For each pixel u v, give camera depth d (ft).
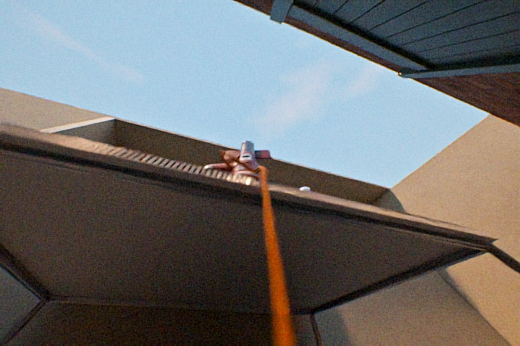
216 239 1.973
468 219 7.438
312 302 3.792
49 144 1.094
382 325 4.845
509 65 2.582
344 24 3.182
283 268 2.549
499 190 6.936
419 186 9.668
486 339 5.446
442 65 3.479
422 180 9.639
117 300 3.316
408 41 3.046
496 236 6.588
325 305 3.894
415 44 3.066
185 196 1.495
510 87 3.657
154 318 3.550
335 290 3.277
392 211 1.799
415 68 3.876
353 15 2.838
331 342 4.113
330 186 10.951
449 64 3.351
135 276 2.628
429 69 3.693
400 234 1.814
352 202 1.699
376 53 3.945
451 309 6.091
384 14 2.564
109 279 2.684
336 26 3.226
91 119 7.018
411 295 6.108
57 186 1.387
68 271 2.458
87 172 1.189
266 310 3.964
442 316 5.716
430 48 3.033
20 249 2.026
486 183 7.337
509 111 5.049
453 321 5.671
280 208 1.513
